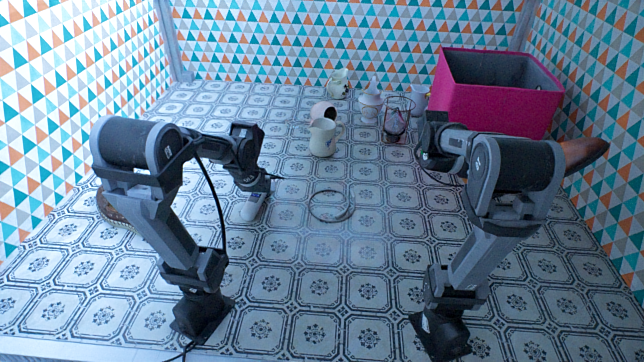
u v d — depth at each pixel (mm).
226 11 1359
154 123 419
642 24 791
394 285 769
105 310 704
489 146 401
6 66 761
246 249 832
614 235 833
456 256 534
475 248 469
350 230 888
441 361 642
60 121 919
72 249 817
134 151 407
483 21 1317
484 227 426
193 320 635
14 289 733
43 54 853
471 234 482
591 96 944
